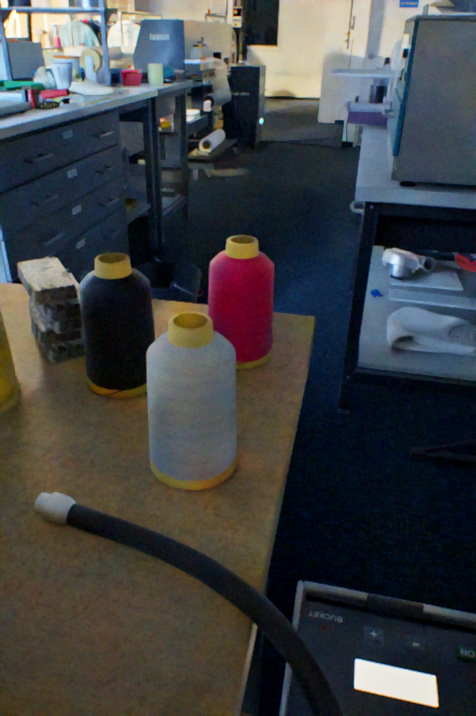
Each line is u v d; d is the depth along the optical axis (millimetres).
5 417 443
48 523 349
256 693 858
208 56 4633
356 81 6343
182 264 2635
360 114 2482
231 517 355
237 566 323
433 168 1507
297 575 1389
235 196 4596
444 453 1758
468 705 624
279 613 288
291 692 634
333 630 701
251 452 411
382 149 2072
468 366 1891
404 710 619
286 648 279
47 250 2135
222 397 350
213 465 370
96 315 435
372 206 1607
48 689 261
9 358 444
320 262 3296
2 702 256
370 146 2124
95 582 312
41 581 312
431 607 731
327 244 3580
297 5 10564
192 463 364
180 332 337
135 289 436
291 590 1352
